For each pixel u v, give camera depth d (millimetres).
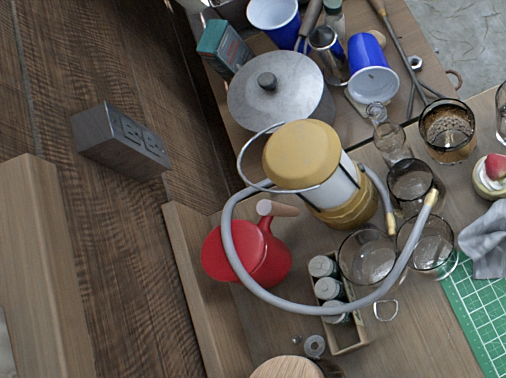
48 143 526
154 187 697
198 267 662
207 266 618
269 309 712
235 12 918
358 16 979
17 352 218
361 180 686
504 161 715
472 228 698
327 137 576
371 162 794
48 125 540
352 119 894
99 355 456
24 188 247
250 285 604
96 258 514
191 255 659
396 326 698
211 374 597
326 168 568
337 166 581
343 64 884
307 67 820
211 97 1142
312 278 687
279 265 677
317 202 632
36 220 241
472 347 682
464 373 672
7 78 514
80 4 742
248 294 721
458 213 758
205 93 1113
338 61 867
